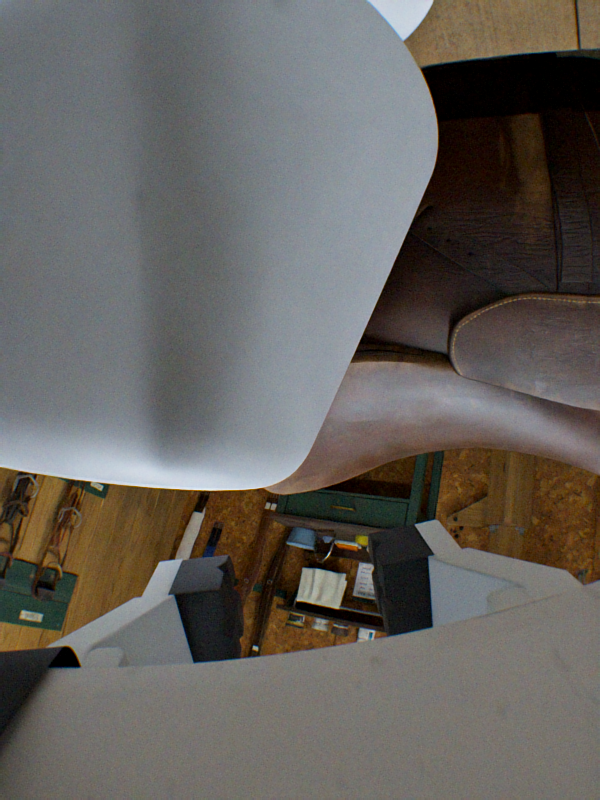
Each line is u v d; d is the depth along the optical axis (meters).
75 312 0.079
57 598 2.112
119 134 0.074
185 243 0.083
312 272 0.102
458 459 2.530
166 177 0.079
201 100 0.078
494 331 0.404
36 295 0.077
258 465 0.111
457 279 0.410
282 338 0.102
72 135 0.072
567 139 0.380
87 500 2.345
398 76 0.101
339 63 0.089
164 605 0.076
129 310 0.082
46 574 2.065
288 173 0.090
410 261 0.425
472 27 0.293
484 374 0.431
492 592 0.063
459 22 0.292
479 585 0.070
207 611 0.080
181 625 0.079
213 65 0.077
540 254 0.378
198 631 0.080
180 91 0.076
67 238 0.076
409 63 0.103
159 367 0.087
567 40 0.277
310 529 2.302
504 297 0.390
